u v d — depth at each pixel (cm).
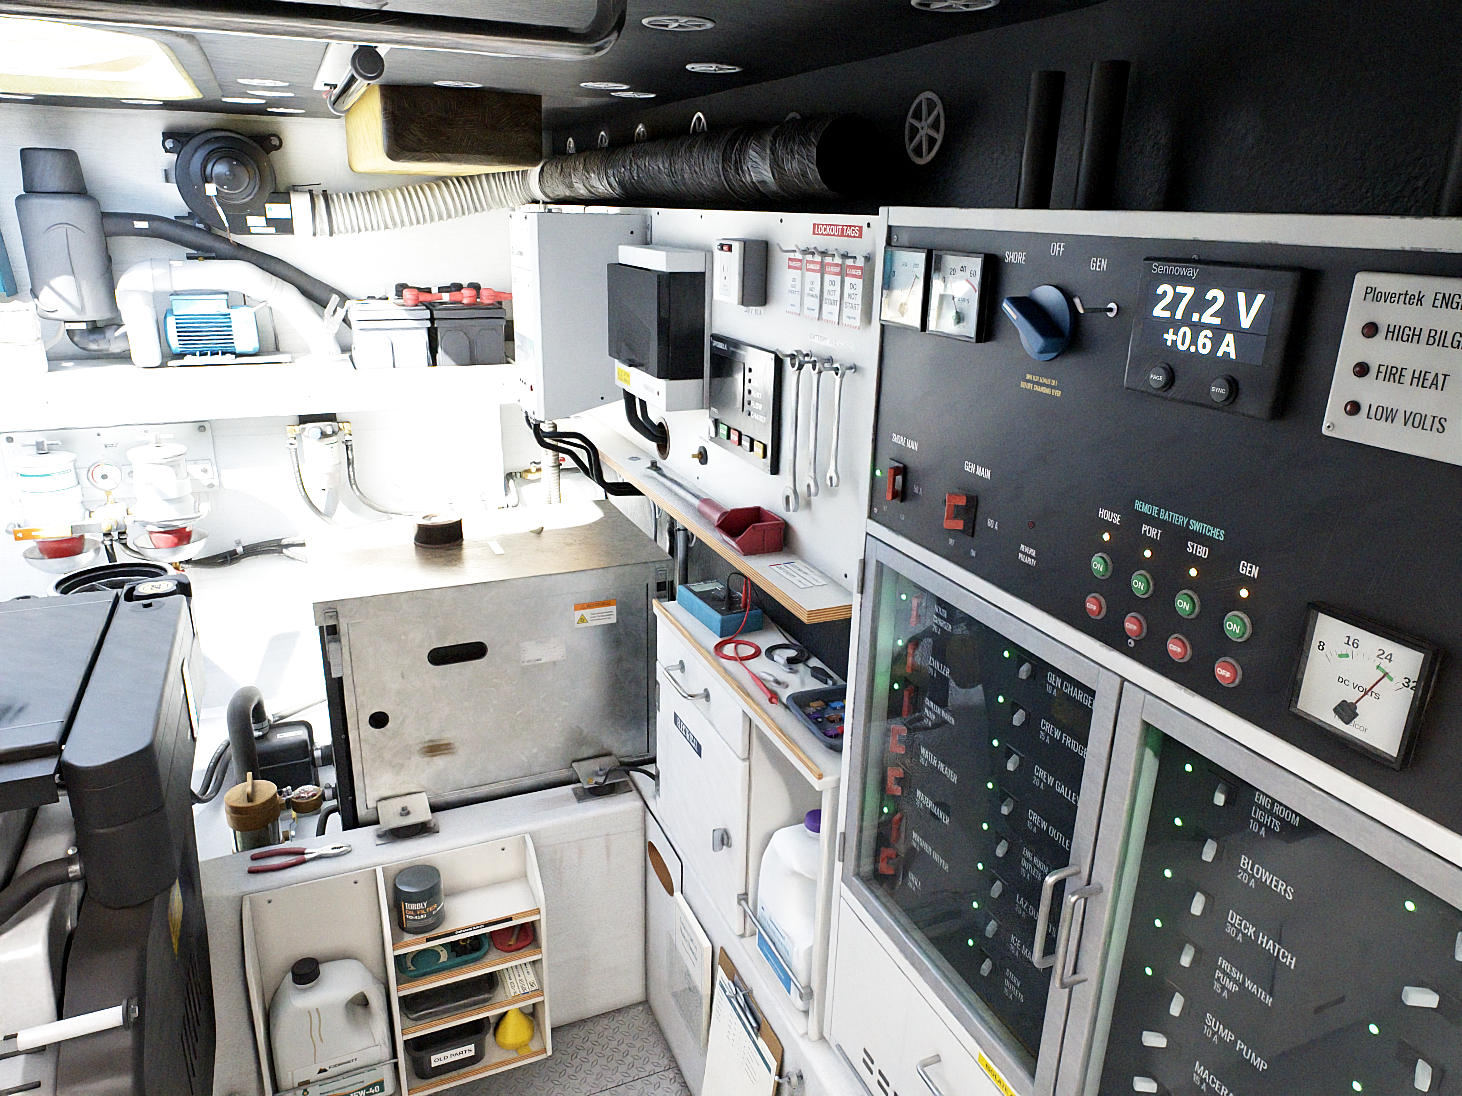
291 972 170.4
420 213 251.2
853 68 130.9
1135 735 76.1
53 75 191.1
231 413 228.5
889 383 102.9
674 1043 197.3
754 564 133.0
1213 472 67.4
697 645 159.5
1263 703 65.8
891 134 124.9
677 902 178.7
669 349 154.4
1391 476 56.4
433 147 178.6
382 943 182.3
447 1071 185.2
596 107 201.9
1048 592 83.9
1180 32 84.2
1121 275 72.9
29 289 236.0
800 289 124.5
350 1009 177.9
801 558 135.7
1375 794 59.0
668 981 196.4
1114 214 72.4
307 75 158.9
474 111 179.5
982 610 91.9
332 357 245.4
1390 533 56.8
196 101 208.6
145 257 243.3
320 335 251.9
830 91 136.6
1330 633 60.4
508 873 188.4
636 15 104.3
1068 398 79.3
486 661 188.6
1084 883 83.2
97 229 224.5
